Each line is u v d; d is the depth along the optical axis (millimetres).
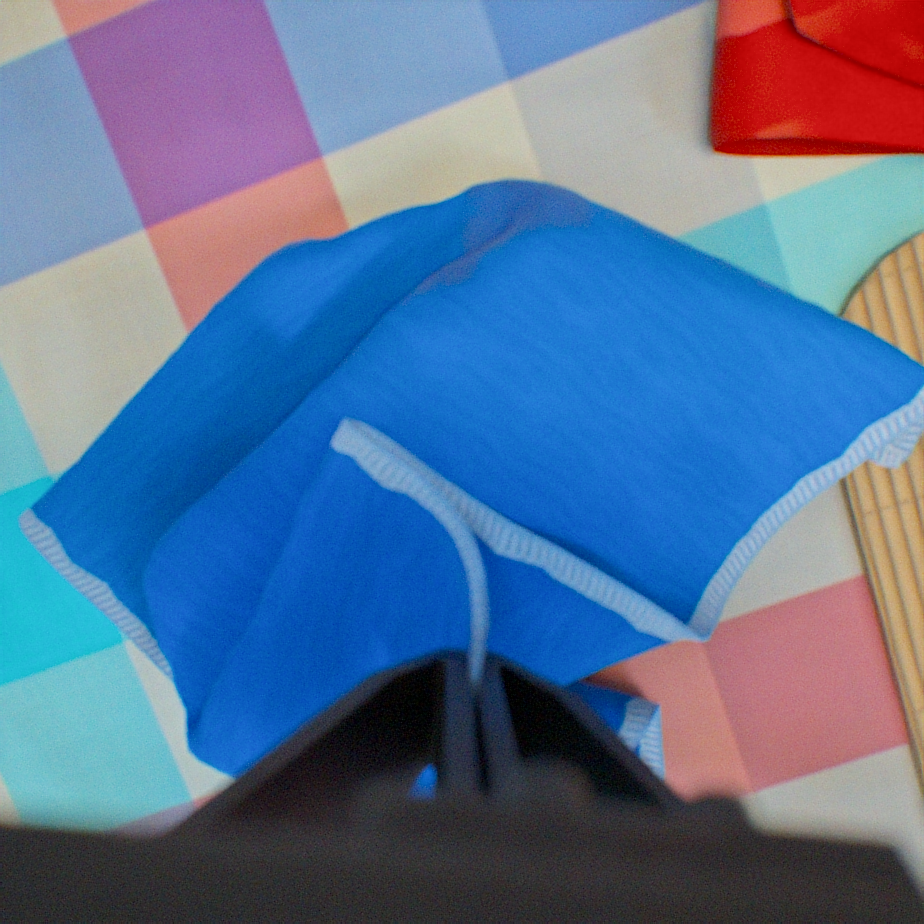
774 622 139
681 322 116
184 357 127
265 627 115
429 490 97
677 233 131
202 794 148
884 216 129
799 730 142
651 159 129
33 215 134
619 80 128
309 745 69
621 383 116
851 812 144
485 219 124
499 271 111
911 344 129
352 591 110
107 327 137
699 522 134
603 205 131
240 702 118
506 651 114
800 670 140
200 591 125
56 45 130
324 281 124
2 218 135
